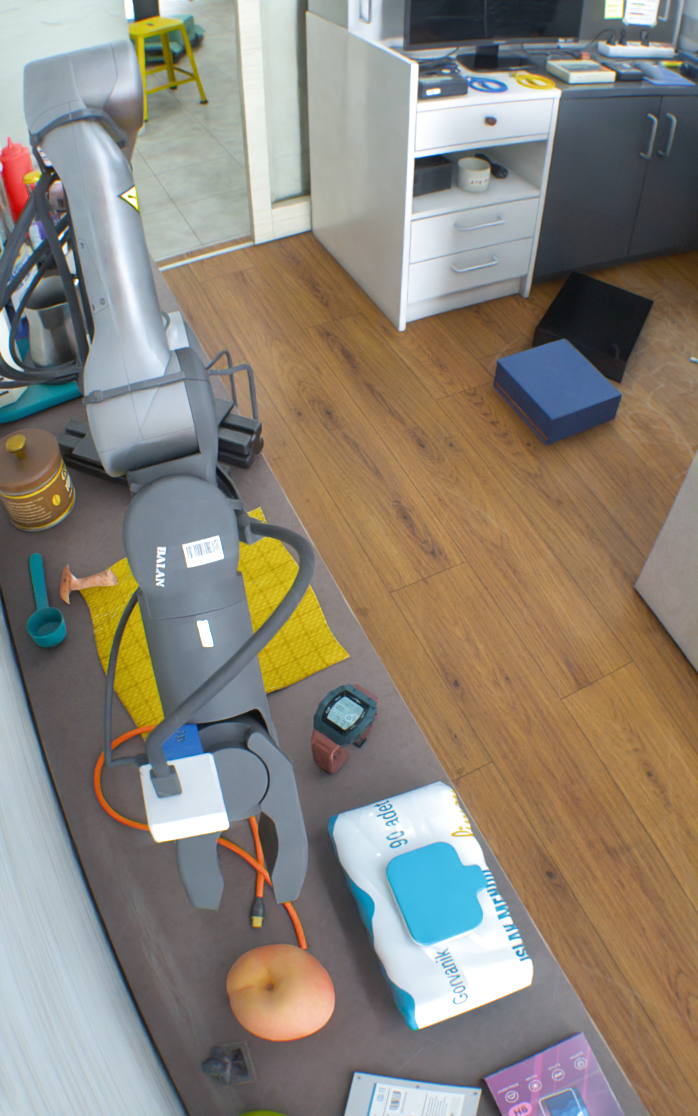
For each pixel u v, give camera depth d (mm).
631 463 1952
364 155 2005
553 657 1623
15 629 751
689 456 1971
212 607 451
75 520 833
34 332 907
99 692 712
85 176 393
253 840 630
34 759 639
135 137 477
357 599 1712
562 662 1616
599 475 1926
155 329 434
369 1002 547
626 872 1339
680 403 2094
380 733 690
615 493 1891
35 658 732
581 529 1824
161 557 436
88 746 678
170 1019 534
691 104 1990
